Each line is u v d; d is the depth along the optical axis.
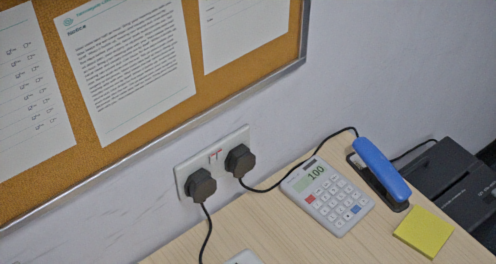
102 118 0.733
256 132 0.999
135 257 1.004
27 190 0.730
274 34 0.846
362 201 1.036
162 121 0.810
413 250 0.991
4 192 0.707
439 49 1.251
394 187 1.015
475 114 1.667
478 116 1.695
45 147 0.703
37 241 0.818
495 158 2.022
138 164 0.853
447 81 1.388
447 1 1.140
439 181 1.397
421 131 1.483
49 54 0.626
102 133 0.750
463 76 1.432
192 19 0.726
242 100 0.916
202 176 0.929
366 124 1.254
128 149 0.802
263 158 1.069
